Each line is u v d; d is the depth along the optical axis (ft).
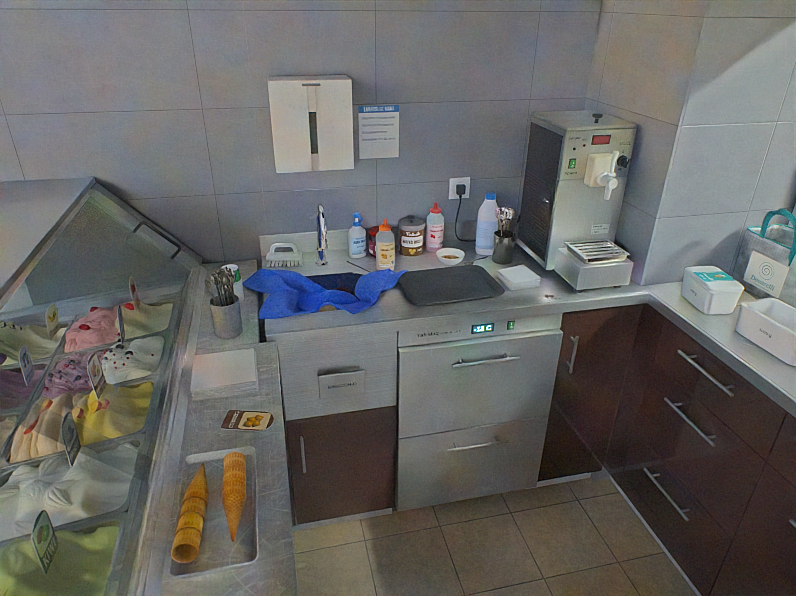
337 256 7.193
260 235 7.106
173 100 6.176
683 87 5.574
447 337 6.111
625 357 6.854
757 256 6.235
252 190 6.823
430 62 6.605
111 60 5.871
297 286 6.606
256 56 6.161
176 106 6.210
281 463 4.054
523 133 7.274
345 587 6.545
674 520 6.450
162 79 6.058
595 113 6.115
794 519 4.880
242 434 4.317
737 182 6.183
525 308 6.083
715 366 5.600
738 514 5.498
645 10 5.999
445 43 6.545
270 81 5.950
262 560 3.358
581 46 6.922
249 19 5.983
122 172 6.397
